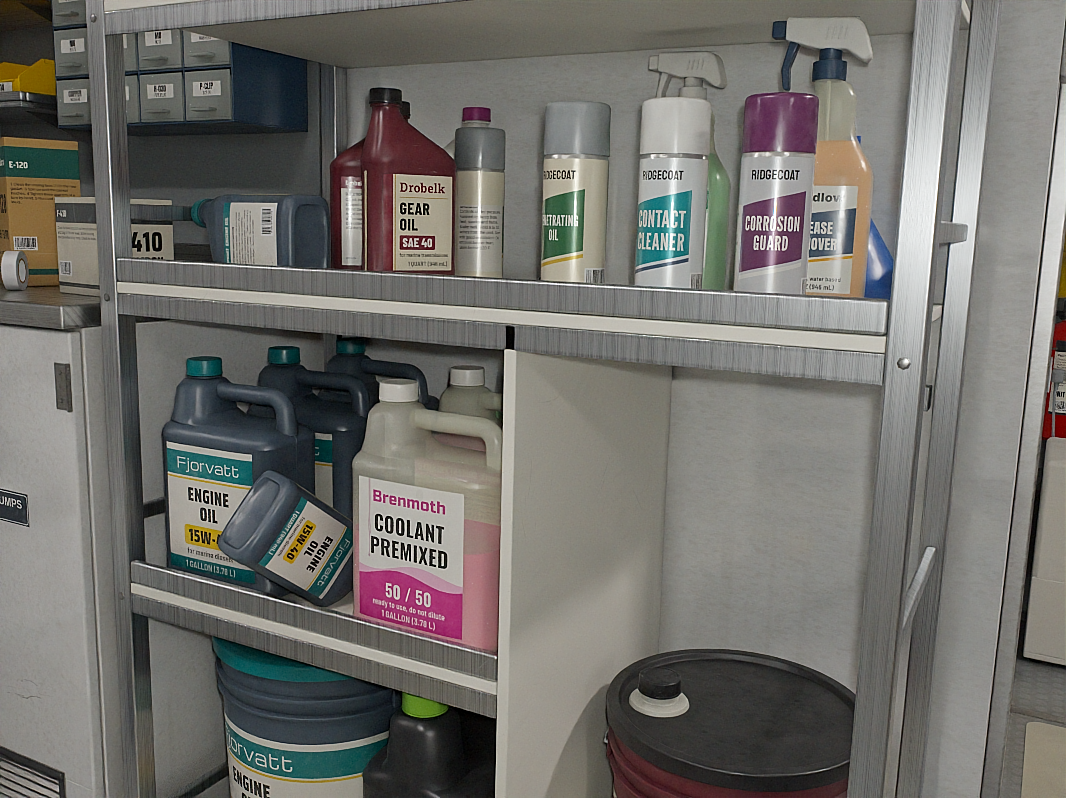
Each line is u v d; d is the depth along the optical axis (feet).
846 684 4.319
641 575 4.396
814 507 4.277
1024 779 6.096
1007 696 4.413
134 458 4.150
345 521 3.934
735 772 3.332
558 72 4.560
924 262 2.533
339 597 3.981
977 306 3.862
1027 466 4.245
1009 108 3.716
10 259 4.563
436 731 3.698
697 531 4.550
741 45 4.151
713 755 3.481
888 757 2.795
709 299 2.822
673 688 3.775
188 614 4.050
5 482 4.344
